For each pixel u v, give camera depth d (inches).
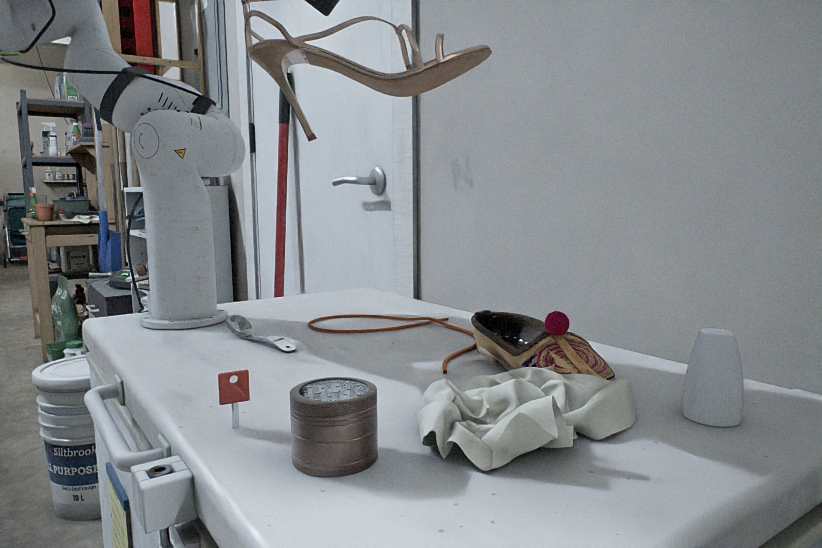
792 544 16.70
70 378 74.09
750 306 27.85
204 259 34.75
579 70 34.64
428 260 48.18
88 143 150.13
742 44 27.18
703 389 19.39
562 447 17.87
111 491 31.61
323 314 37.73
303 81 63.89
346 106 56.88
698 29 28.77
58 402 74.49
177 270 33.88
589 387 21.02
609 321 34.37
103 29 37.11
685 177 29.93
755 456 17.15
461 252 44.71
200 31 88.73
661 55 30.43
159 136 32.45
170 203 33.34
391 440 18.47
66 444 75.22
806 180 25.51
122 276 98.85
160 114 32.82
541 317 38.66
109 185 154.28
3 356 156.32
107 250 127.03
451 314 37.43
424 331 32.91
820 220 25.21
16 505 81.07
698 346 19.70
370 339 31.21
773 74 26.23
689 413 19.88
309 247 66.03
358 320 35.88
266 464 16.90
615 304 33.94
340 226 59.80
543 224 37.87
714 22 28.12
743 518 14.61
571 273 36.35
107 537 36.59
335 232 60.77
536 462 16.89
